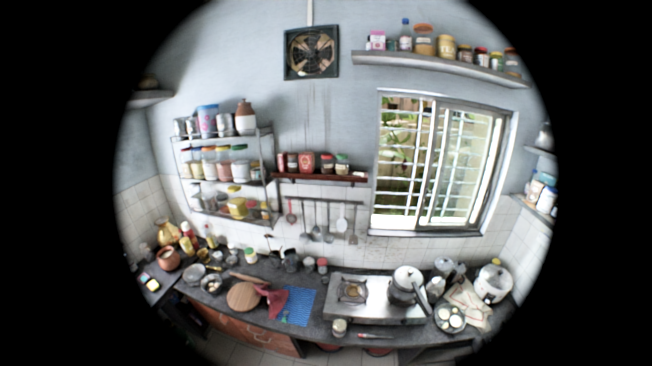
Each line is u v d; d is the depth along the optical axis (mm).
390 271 1246
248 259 1267
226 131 849
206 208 1118
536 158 779
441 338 709
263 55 829
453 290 1001
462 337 680
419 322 804
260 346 1140
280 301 992
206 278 1022
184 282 993
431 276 1074
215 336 1209
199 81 922
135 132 1001
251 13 728
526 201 744
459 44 659
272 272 1228
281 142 1014
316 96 890
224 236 1415
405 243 1151
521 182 860
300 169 964
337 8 686
